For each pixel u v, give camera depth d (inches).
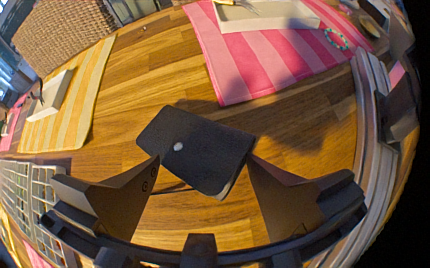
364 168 2.14
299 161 4.46
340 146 3.82
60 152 8.39
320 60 6.22
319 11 8.45
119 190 2.53
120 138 7.59
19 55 87.97
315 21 6.98
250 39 8.66
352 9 7.36
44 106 12.48
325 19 7.74
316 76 5.96
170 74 8.98
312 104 5.39
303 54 6.79
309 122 5.07
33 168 7.39
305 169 4.18
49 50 16.48
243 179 4.95
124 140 7.45
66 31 15.39
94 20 15.01
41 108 12.60
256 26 8.70
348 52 5.58
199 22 11.15
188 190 4.82
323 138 4.43
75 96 11.13
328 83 5.48
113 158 7.04
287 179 2.29
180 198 5.22
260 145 5.43
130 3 75.96
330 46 6.40
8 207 5.46
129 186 2.88
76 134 8.67
